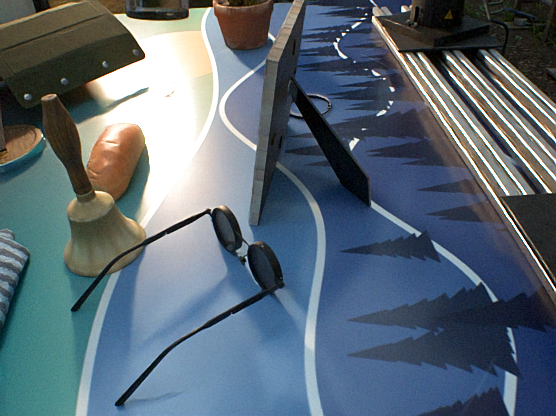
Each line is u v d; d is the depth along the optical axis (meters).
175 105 0.702
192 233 0.468
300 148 0.589
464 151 0.545
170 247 0.453
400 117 0.641
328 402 0.322
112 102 0.719
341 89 0.722
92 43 0.741
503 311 0.376
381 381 0.332
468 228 0.456
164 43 0.925
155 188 0.533
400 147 0.580
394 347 0.354
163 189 0.530
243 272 0.422
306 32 0.941
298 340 0.362
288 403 0.322
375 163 0.554
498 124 0.588
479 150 0.510
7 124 0.680
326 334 0.365
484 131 0.542
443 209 0.481
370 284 0.404
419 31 0.763
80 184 0.401
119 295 0.407
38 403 0.328
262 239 0.456
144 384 0.338
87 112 0.696
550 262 0.366
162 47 0.907
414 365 0.341
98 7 0.790
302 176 0.539
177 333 0.372
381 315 0.378
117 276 0.425
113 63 0.749
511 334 0.358
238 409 0.320
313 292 0.399
